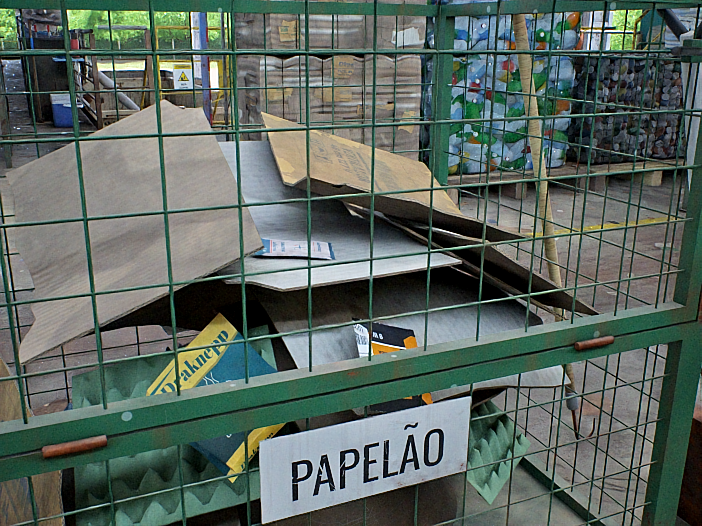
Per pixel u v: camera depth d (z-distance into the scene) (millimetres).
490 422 1312
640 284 3032
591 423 1941
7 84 14326
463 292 1305
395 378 870
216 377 997
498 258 1099
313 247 1061
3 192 4688
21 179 1218
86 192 1173
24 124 8155
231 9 685
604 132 4953
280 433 1004
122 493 970
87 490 975
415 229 1150
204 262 924
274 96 3965
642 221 4066
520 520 1346
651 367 2272
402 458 906
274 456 829
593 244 3610
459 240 1095
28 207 1180
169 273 733
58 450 716
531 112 1491
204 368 999
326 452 857
